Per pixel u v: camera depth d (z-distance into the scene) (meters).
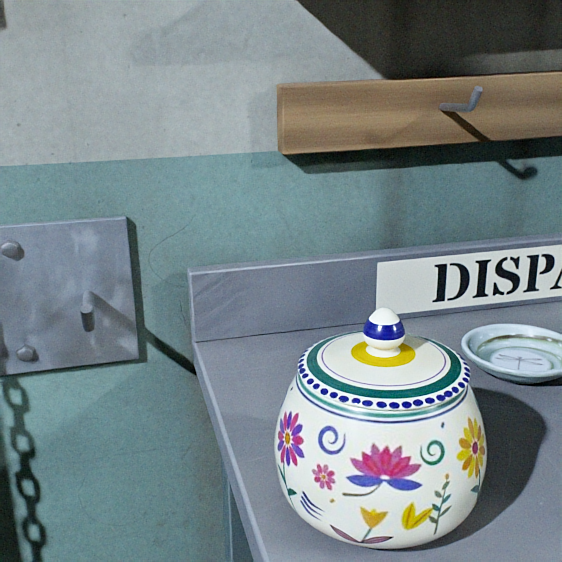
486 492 0.492
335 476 0.410
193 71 0.653
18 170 0.646
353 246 0.747
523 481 0.502
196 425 0.774
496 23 0.704
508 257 0.759
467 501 0.426
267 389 0.623
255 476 0.510
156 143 0.666
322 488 0.415
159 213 0.688
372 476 0.403
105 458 0.761
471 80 0.692
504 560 0.433
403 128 0.692
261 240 0.721
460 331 0.726
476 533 0.455
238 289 0.701
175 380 0.750
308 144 0.675
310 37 0.667
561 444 0.543
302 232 0.729
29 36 0.614
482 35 0.705
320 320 0.733
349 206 0.731
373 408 0.402
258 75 0.668
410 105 0.686
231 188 0.697
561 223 0.796
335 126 0.676
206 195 0.693
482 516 0.469
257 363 0.668
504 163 0.756
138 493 0.785
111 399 0.741
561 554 0.438
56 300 0.685
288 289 0.713
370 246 0.752
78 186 0.663
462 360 0.448
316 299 0.724
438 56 0.702
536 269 0.772
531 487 0.496
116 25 0.626
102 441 0.754
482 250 0.750
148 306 0.717
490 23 0.703
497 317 0.757
